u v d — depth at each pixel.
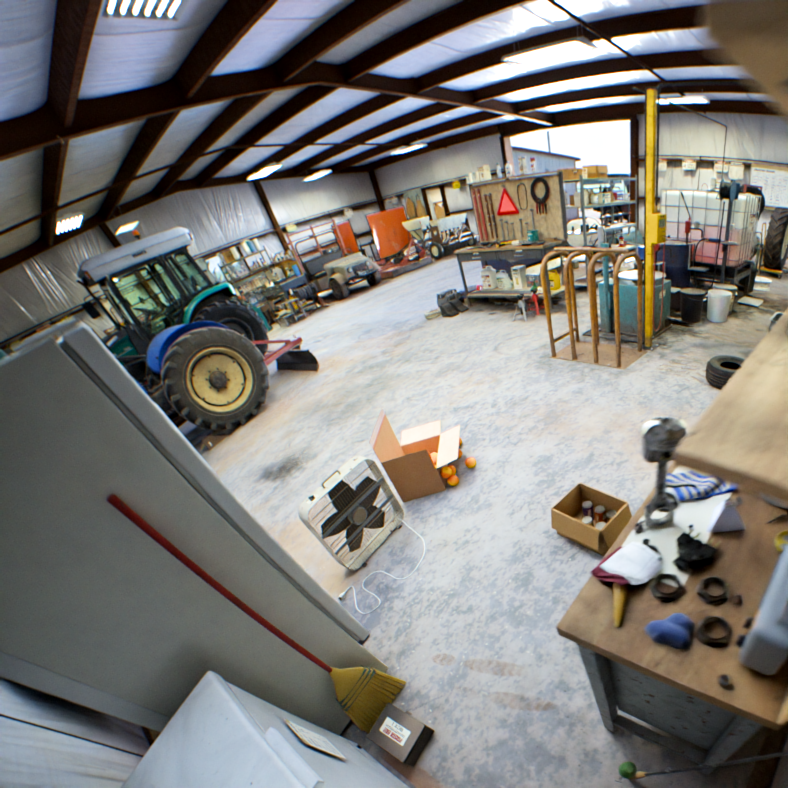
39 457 0.368
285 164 6.110
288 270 6.067
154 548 0.642
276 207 7.105
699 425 0.385
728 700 0.758
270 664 1.087
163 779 0.615
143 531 0.606
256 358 3.125
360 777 1.057
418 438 2.493
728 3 0.090
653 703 1.196
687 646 0.819
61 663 0.478
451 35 2.730
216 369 2.859
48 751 0.735
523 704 1.656
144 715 0.688
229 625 0.907
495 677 1.722
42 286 3.554
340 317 5.746
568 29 2.952
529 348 3.782
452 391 3.266
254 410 3.383
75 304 4.236
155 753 0.647
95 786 0.822
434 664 1.748
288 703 1.195
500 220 4.118
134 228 4.256
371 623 1.864
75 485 0.441
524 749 1.547
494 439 2.755
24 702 0.767
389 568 2.071
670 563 0.943
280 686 1.146
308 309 6.797
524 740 1.568
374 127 5.496
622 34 2.875
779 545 0.979
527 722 1.612
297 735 0.961
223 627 0.889
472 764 1.500
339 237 7.848
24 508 0.366
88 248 3.961
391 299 6.043
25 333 3.633
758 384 0.446
